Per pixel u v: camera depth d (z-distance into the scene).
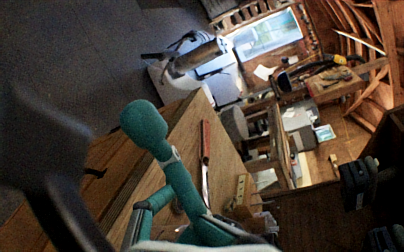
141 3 2.072
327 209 0.497
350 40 3.359
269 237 0.285
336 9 3.117
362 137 3.715
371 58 2.735
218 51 1.571
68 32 1.123
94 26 1.358
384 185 0.334
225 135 0.541
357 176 0.340
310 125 4.127
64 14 1.100
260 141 3.017
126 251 0.051
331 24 4.086
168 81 1.755
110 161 0.388
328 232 0.437
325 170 3.695
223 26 4.556
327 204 0.511
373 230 0.230
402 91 1.916
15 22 0.730
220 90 3.549
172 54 1.378
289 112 4.893
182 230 0.196
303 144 4.425
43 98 0.896
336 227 0.433
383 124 0.378
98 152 0.480
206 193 0.350
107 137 0.576
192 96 0.458
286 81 2.327
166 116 0.425
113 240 0.178
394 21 1.584
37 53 0.887
